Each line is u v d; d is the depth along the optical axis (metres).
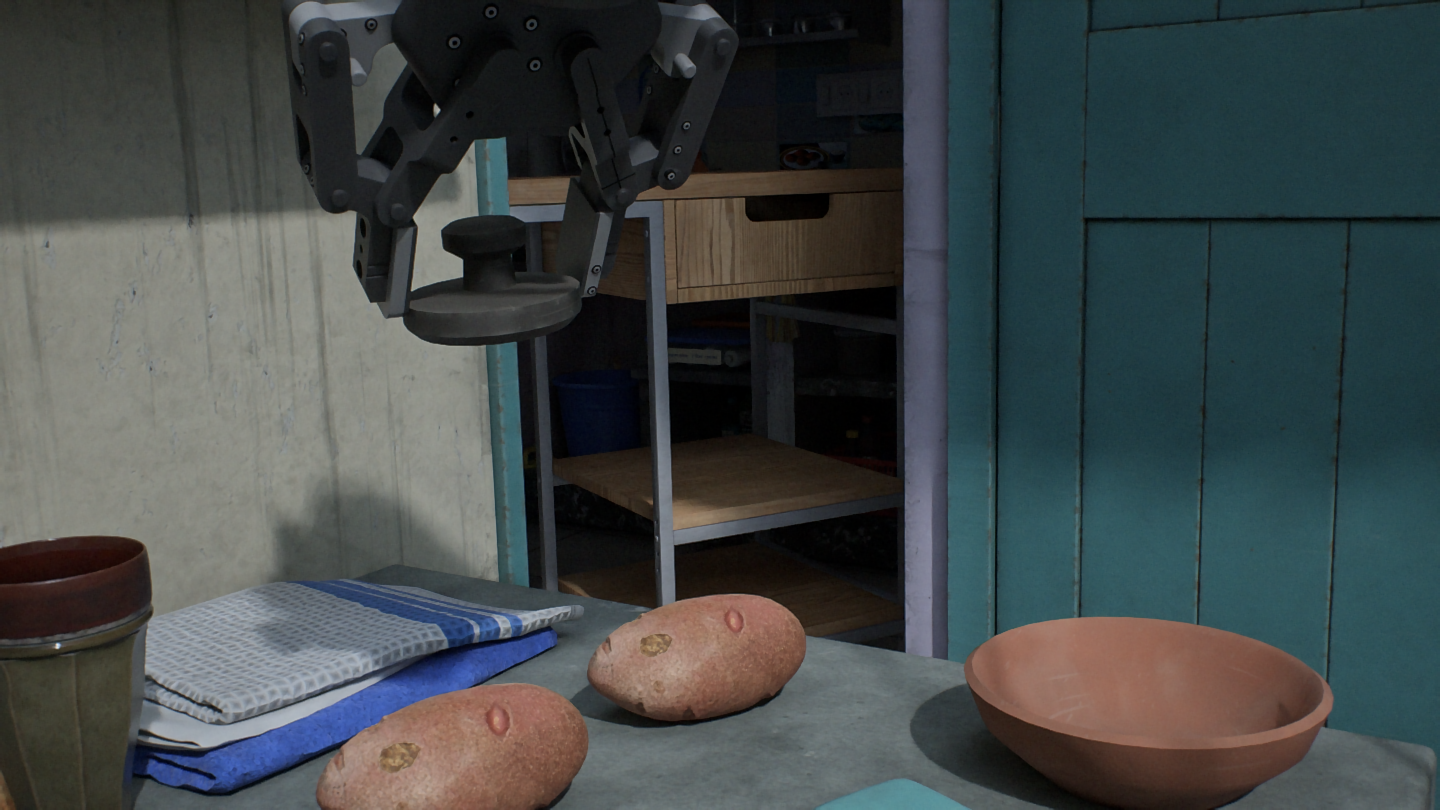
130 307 0.725
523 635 0.710
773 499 2.180
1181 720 0.588
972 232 1.756
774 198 2.524
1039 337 1.746
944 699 0.643
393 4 0.390
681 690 0.602
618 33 0.417
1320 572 1.601
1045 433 1.762
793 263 2.128
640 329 4.367
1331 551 1.591
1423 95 1.459
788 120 3.965
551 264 2.408
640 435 3.977
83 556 0.540
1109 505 1.736
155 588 0.748
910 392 1.861
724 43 0.435
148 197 0.729
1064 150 1.691
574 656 0.713
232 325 0.780
